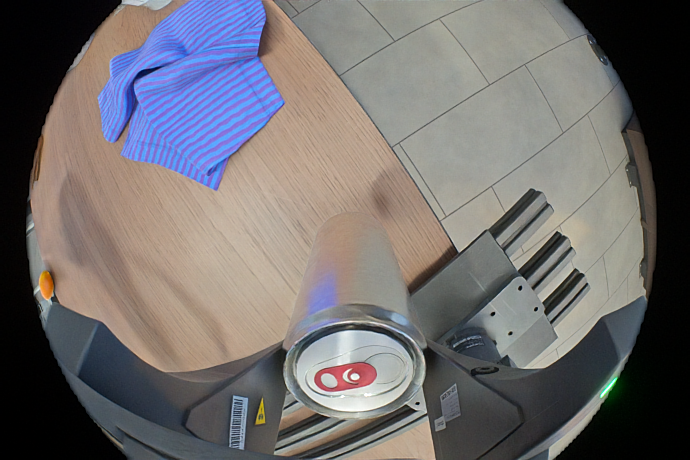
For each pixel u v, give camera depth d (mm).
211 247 362
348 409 115
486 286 303
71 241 395
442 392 94
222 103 306
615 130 892
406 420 366
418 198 325
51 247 413
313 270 151
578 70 861
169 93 297
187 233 361
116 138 334
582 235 1037
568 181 995
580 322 1131
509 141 993
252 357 97
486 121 986
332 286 122
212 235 358
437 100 989
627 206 966
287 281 362
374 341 104
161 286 386
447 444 82
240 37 261
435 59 952
